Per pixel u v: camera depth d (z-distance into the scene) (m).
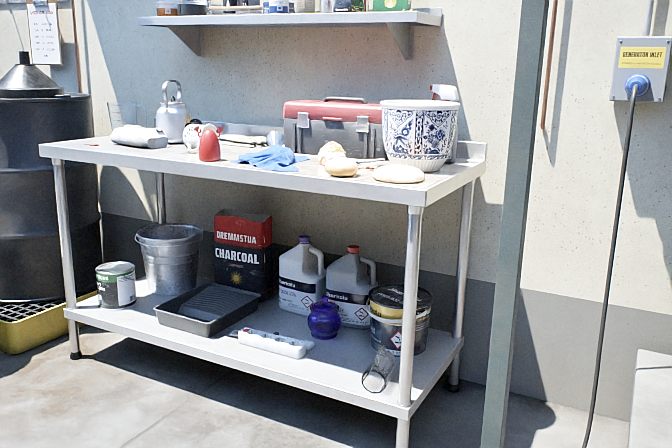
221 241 2.538
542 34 1.053
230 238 2.518
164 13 2.473
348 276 2.263
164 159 1.989
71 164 2.649
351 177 1.732
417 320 2.053
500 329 1.199
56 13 2.946
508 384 1.239
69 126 2.619
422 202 1.597
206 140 1.932
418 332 2.072
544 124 2.023
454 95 1.972
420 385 1.913
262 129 2.505
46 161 2.565
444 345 2.189
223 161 1.961
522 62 1.075
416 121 1.757
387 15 1.975
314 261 2.427
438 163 1.833
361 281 2.294
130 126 2.287
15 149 2.497
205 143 1.933
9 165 2.506
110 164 2.111
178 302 2.416
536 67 1.066
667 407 1.669
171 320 2.270
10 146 2.489
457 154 2.142
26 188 2.546
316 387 1.920
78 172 2.696
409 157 1.805
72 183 2.673
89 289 2.832
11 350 2.508
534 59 1.064
